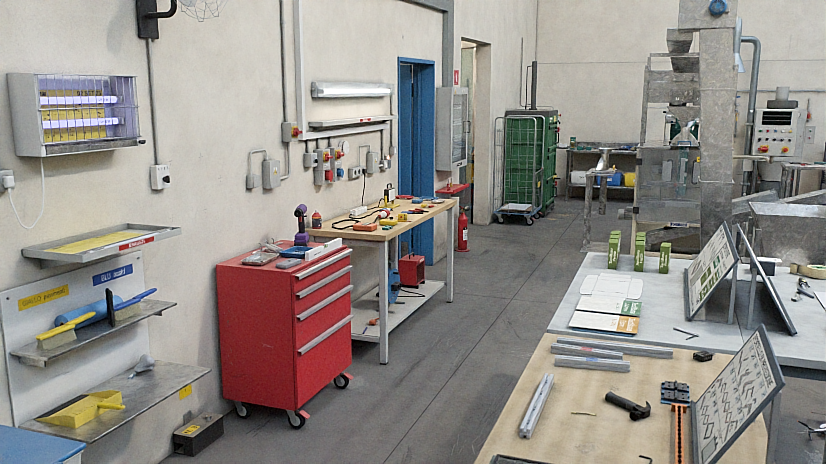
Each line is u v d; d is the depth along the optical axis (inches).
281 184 174.36
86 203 116.32
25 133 101.60
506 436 79.20
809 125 422.69
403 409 160.93
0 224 101.57
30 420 107.80
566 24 460.64
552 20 463.24
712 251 136.96
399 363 187.92
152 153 130.27
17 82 100.34
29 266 106.72
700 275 133.20
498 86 379.52
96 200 118.31
